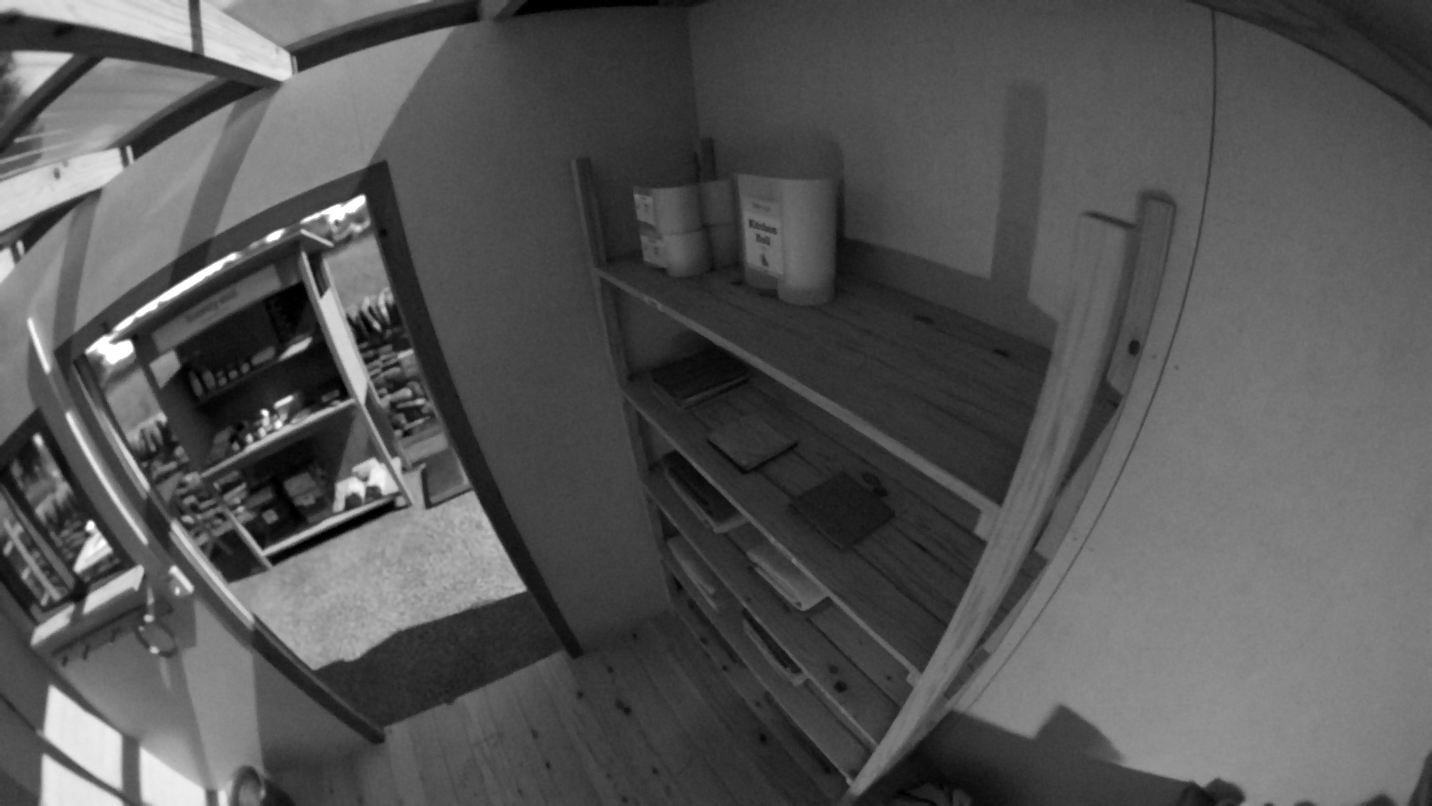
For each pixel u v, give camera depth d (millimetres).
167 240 563
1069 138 491
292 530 2432
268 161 668
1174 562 523
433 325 1079
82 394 470
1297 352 286
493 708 1685
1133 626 611
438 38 771
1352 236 164
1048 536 719
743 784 1408
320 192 776
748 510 941
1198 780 435
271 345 2240
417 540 2549
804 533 876
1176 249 417
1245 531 397
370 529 2632
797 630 1075
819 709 1206
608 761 1507
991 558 436
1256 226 297
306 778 1224
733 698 1714
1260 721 328
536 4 985
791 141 976
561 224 1160
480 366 1197
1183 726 495
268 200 706
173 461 2294
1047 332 653
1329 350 237
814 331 758
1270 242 285
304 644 1853
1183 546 505
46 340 344
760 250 871
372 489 2687
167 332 1452
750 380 1352
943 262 785
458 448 1246
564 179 1109
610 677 1825
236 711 1000
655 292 975
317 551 2455
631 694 1756
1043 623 815
